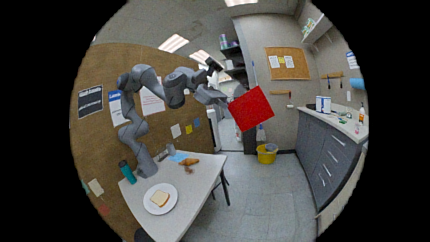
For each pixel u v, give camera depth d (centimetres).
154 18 56.0
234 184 112.5
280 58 103.9
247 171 132.7
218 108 499.4
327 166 36.9
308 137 86.2
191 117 140.5
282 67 108.0
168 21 80.5
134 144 41.7
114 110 40.6
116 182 30.3
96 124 23.3
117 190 27.5
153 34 97.1
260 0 42.0
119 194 27.4
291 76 106.4
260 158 141.2
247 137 168.3
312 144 74.3
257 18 86.8
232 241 33.9
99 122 26.3
